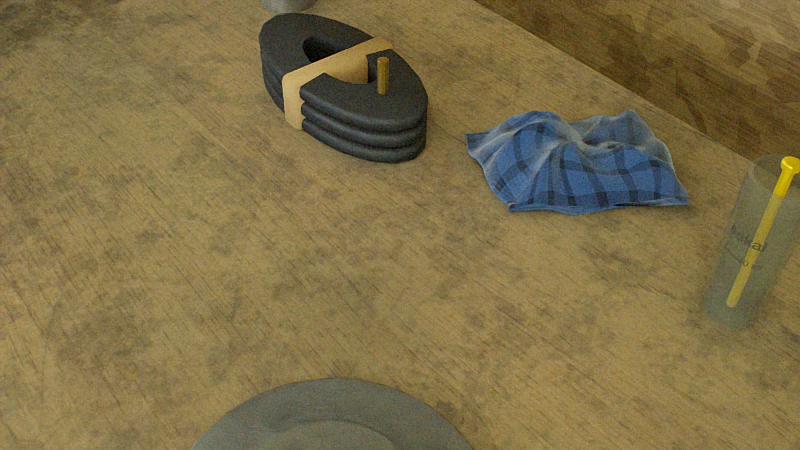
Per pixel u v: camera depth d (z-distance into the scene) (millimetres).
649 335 475
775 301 495
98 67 661
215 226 532
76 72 655
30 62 664
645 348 468
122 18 715
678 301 494
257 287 496
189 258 512
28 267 504
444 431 422
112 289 492
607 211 549
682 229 538
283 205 548
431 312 484
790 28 783
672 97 929
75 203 546
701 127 916
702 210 552
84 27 704
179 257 512
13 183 559
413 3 742
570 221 542
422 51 685
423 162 582
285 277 502
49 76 651
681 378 453
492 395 443
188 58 672
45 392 439
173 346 463
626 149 539
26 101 626
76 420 427
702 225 541
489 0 1096
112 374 448
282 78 591
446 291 496
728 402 442
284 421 425
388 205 550
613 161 540
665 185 544
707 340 473
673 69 912
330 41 623
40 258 509
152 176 566
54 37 692
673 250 524
